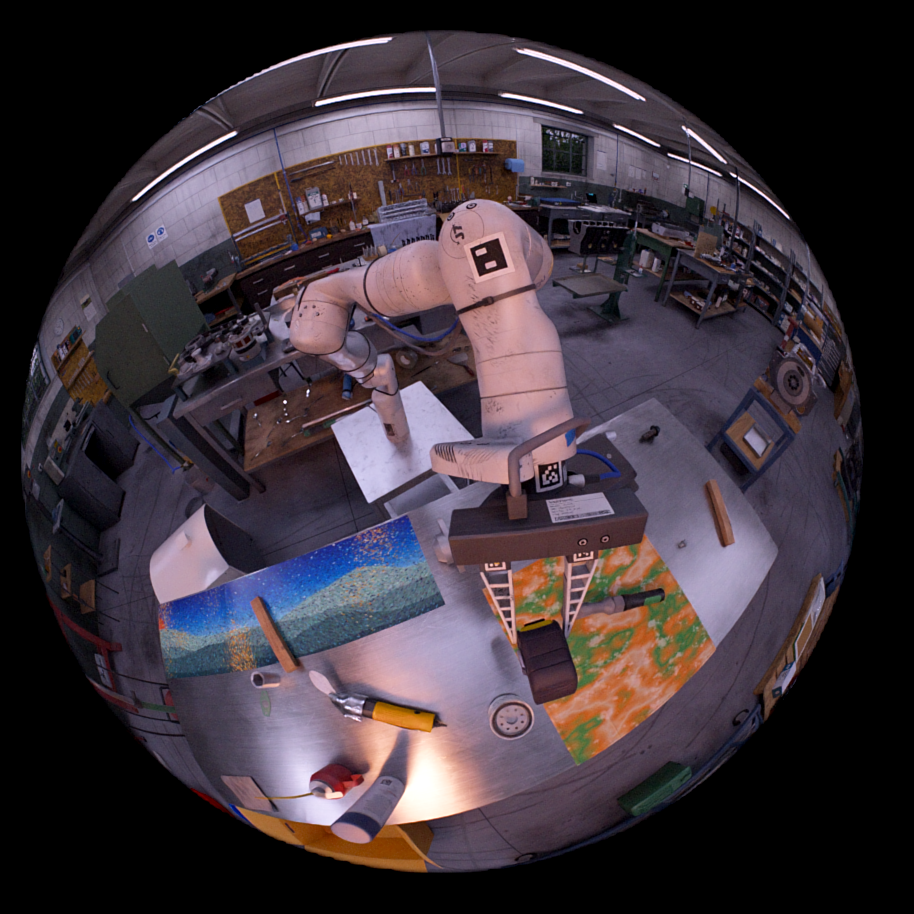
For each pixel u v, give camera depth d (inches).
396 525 27.19
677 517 24.10
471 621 21.42
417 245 8.92
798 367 28.99
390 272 9.59
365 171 106.30
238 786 9.69
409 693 18.20
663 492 25.99
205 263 104.38
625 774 24.50
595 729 14.40
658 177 141.64
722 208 110.83
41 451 31.76
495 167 124.08
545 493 8.17
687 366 87.52
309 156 88.81
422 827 21.31
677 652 16.58
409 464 38.07
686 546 22.16
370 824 6.54
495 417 8.17
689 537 22.61
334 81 54.15
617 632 19.02
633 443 30.11
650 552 22.56
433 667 19.40
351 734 15.99
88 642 28.47
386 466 38.22
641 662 17.00
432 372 77.12
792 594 33.28
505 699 15.48
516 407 7.71
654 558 22.15
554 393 7.62
